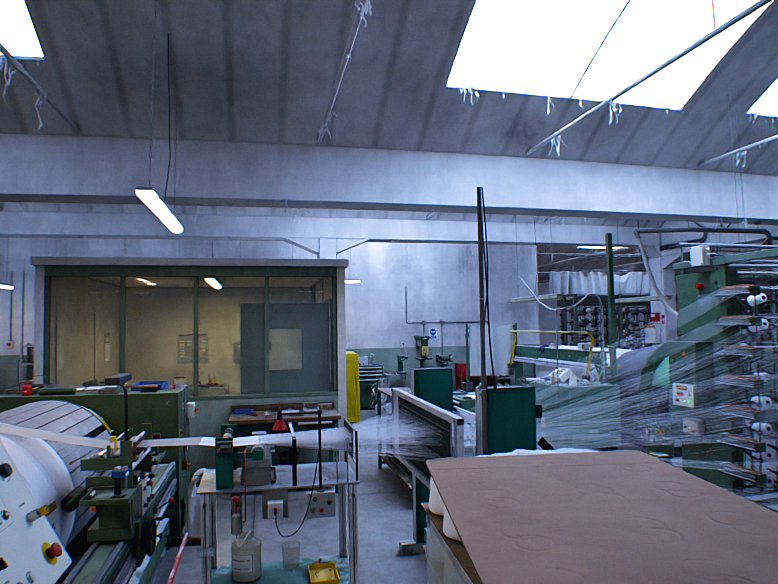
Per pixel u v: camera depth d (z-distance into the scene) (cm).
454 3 470.8
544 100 580.0
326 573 329.8
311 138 581.5
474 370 1103.1
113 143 544.7
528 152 632.7
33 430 306.8
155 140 553.8
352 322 1253.0
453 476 185.0
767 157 694.4
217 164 566.0
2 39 450.2
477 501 158.4
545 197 645.2
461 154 625.3
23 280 1106.6
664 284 1135.8
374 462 738.4
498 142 619.7
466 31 501.1
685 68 564.0
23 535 137.3
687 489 162.5
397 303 1278.4
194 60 491.8
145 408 449.6
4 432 290.3
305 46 493.9
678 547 120.8
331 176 591.3
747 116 631.4
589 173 660.2
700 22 511.9
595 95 584.9
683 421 546.1
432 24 488.0
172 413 454.0
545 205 644.6
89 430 386.4
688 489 162.5
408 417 408.0
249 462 308.0
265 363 654.2
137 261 623.8
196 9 449.8
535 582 107.0
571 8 488.0
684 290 557.5
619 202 667.0
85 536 433.2
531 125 606.3
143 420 448.6
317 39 489.1
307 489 619.0
